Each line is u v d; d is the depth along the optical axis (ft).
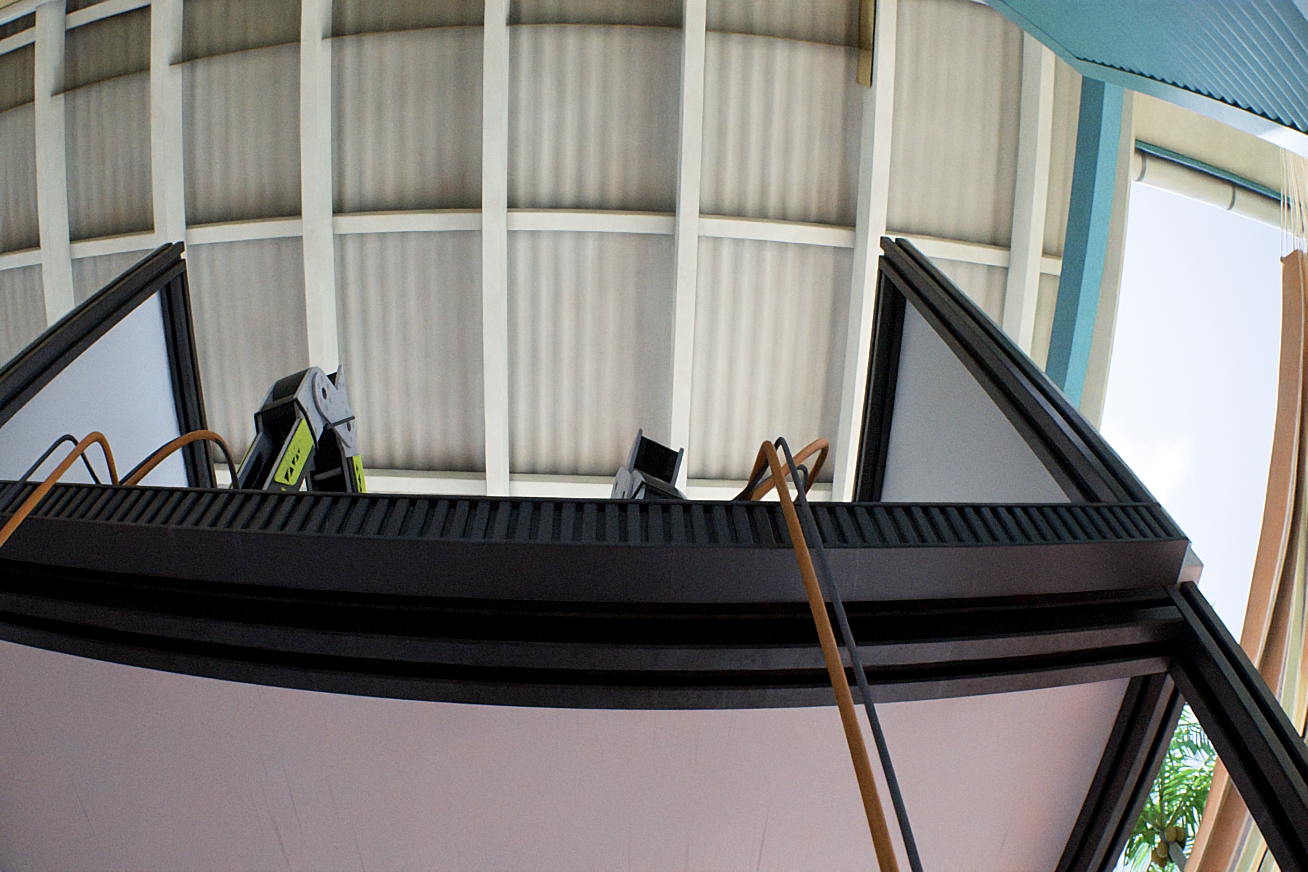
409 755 1.691
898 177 8.345
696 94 7.494
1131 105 7.377
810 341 8.967
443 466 9.357
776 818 1.775
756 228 8.362
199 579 1.442
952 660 1.456
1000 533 1.471
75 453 1.407
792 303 8.833
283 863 1.854
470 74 7.973
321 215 7.869
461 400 9.113
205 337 8.761
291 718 1.658
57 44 7.145
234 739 1.689
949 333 2.983
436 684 1.456
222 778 1.742
